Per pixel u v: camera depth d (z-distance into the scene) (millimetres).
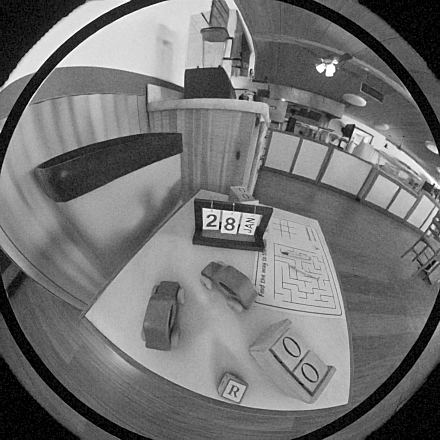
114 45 197
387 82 755
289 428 176
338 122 3660
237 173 602
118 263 371
